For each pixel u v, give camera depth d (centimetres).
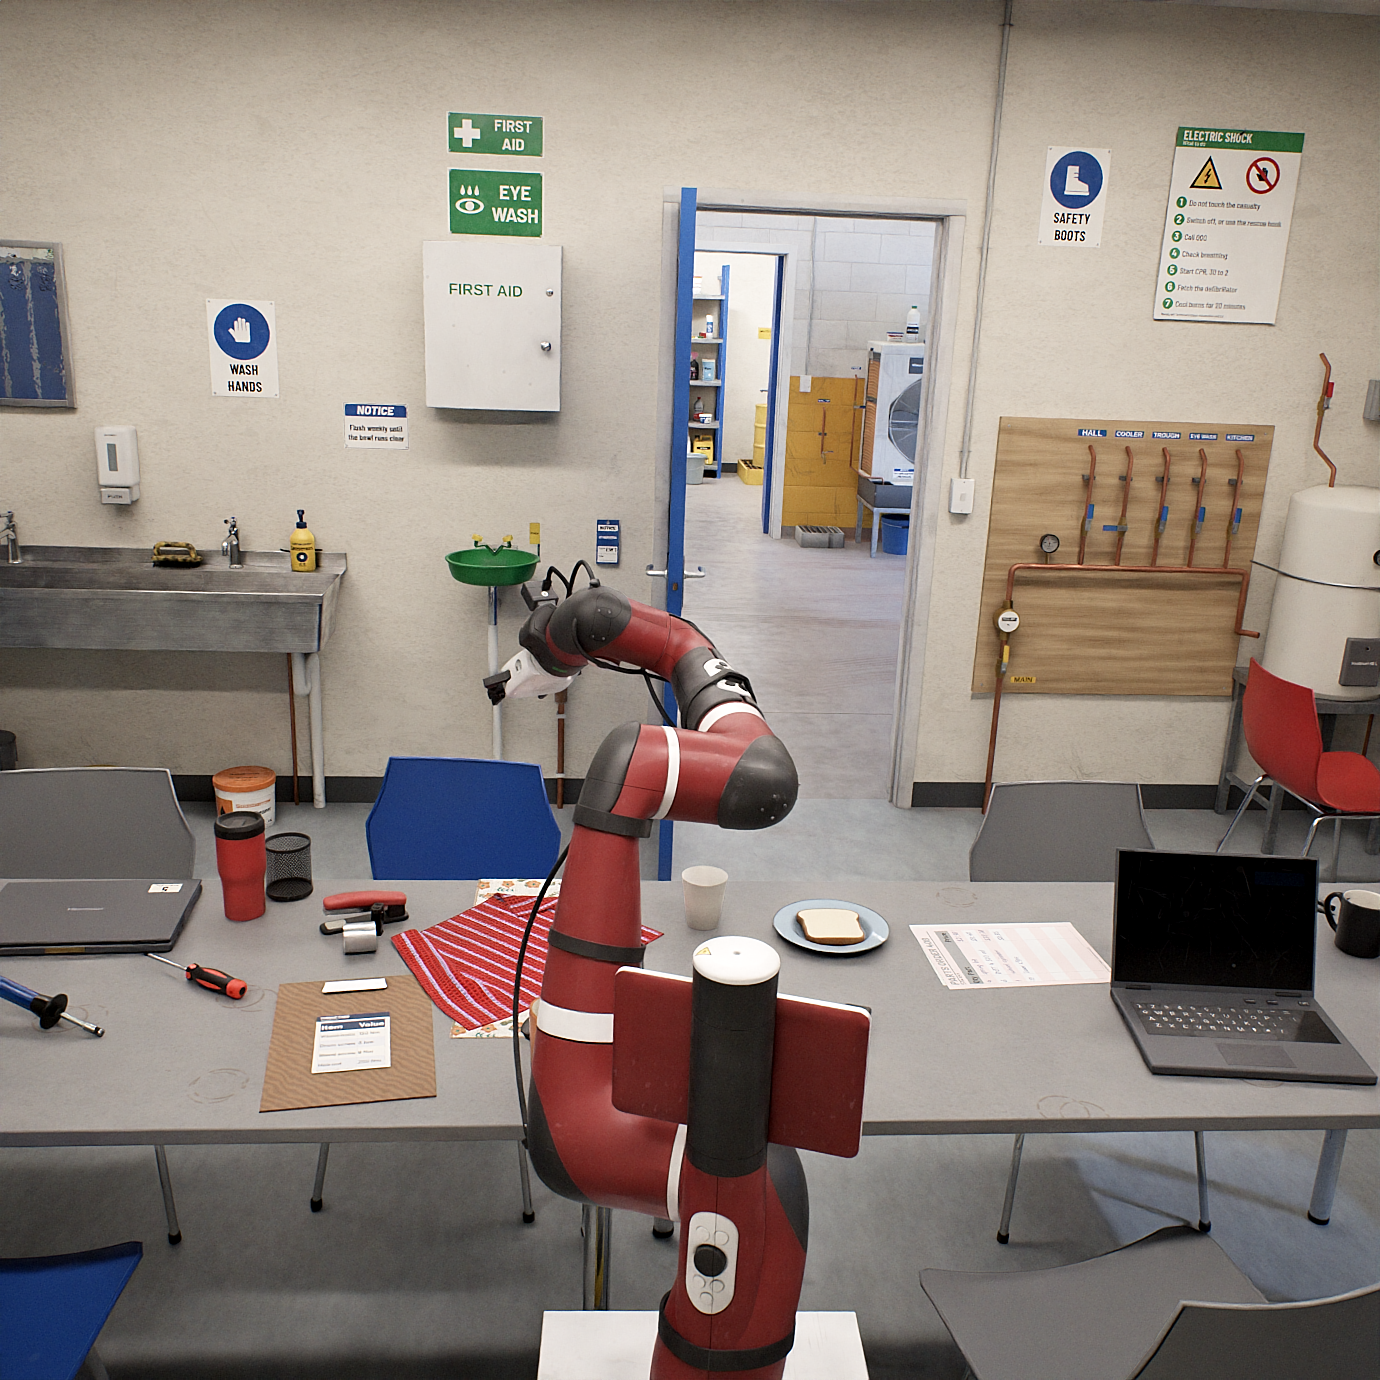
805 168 417.9
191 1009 198.5
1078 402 446.3
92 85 395.7
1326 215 434.5
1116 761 486.3
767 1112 127.7
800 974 215.9
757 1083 124.8
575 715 465.2
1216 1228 270.0
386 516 439.8
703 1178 127.6
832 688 626.5
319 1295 242.6
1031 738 481.0
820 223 933.3
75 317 414.3
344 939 214.0
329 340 422.1
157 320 416.4
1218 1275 189.4
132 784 273.5
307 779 464.5
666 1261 254.6
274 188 407.8
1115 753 485.3
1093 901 246.6
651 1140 136.5
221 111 400.4
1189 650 473.8
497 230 416.2
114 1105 175.1
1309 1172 288.8
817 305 949.5
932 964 220.8
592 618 176.4
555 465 439.2
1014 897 246.9
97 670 447.5
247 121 401.8
